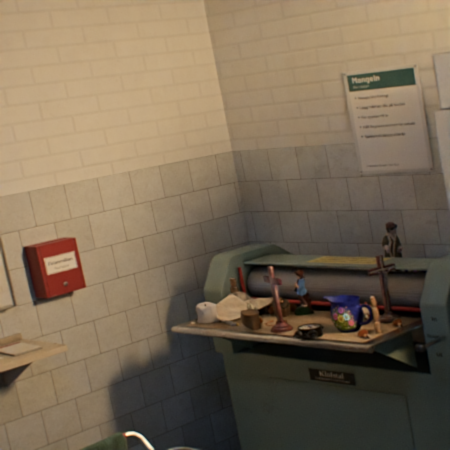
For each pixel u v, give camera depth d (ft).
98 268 13.505
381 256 11.397
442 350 11.087
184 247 14.466
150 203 14.071
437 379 11.357
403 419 11.814
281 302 12.391
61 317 13.130
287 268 13.152
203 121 14.718
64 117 13.178
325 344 10.992
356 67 13.232
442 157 10.225
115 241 13.685
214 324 12.445
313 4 13.437
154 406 14.116
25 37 12.802
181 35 14.451
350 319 11.143
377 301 12.086
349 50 13.239
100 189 13.526
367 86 13.146
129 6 13.856
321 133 13.883
